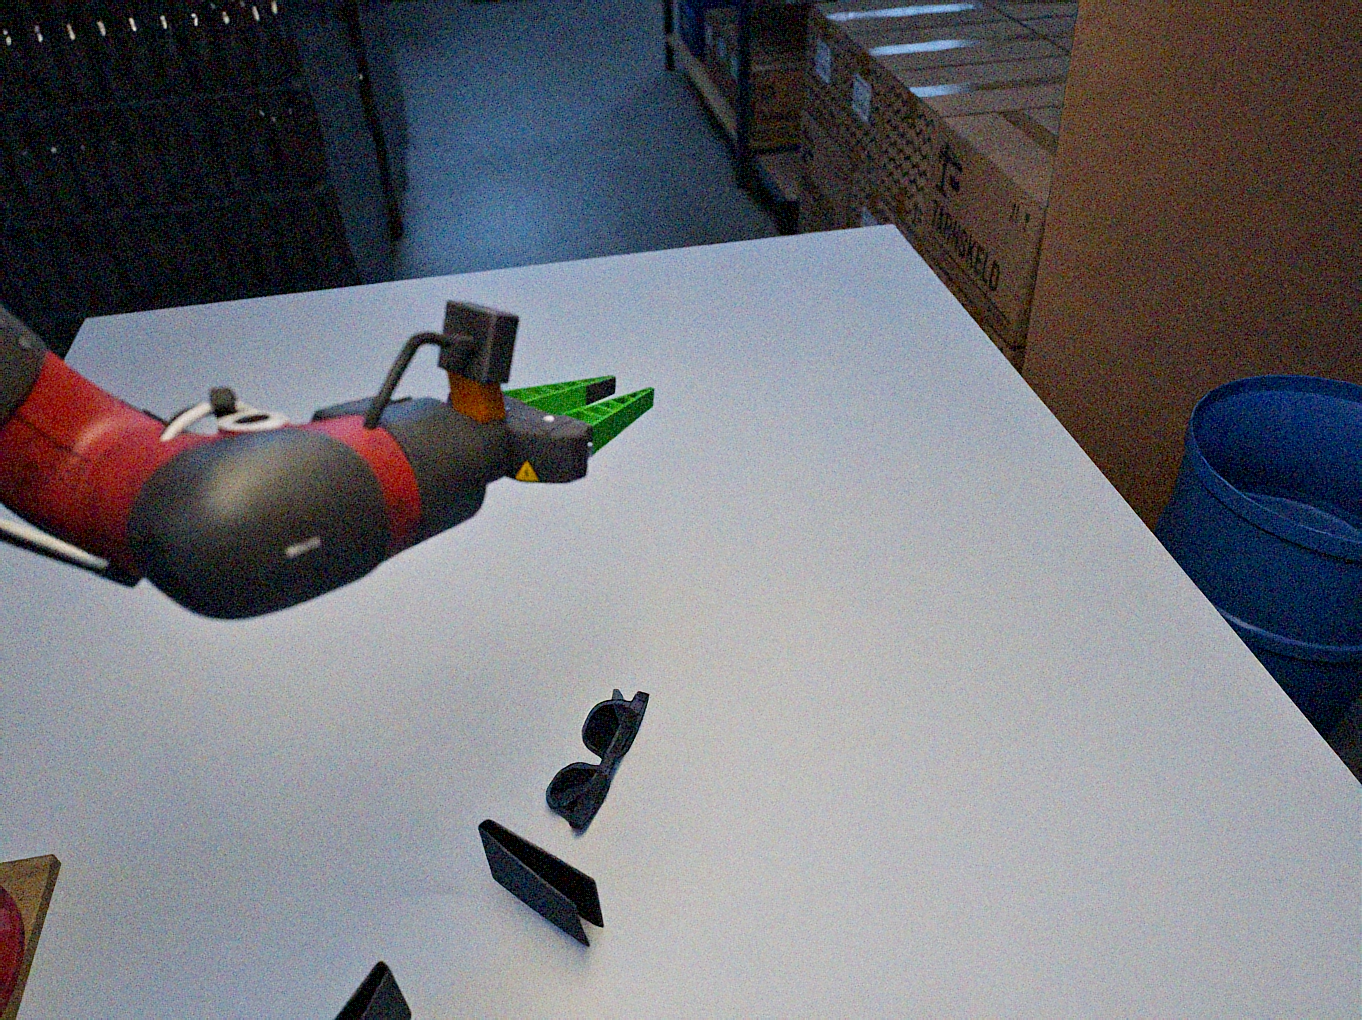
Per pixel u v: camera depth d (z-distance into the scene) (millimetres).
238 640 996
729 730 895
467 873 797
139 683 957
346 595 1040
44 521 538
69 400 531
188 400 1329
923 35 2130
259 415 543
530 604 1022
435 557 1080
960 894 771
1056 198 1450
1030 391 1286
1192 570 1496
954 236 1766
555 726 904
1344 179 1522
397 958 746
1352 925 741
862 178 2175
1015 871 784
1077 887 772
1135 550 1056
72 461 531
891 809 829
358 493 503
